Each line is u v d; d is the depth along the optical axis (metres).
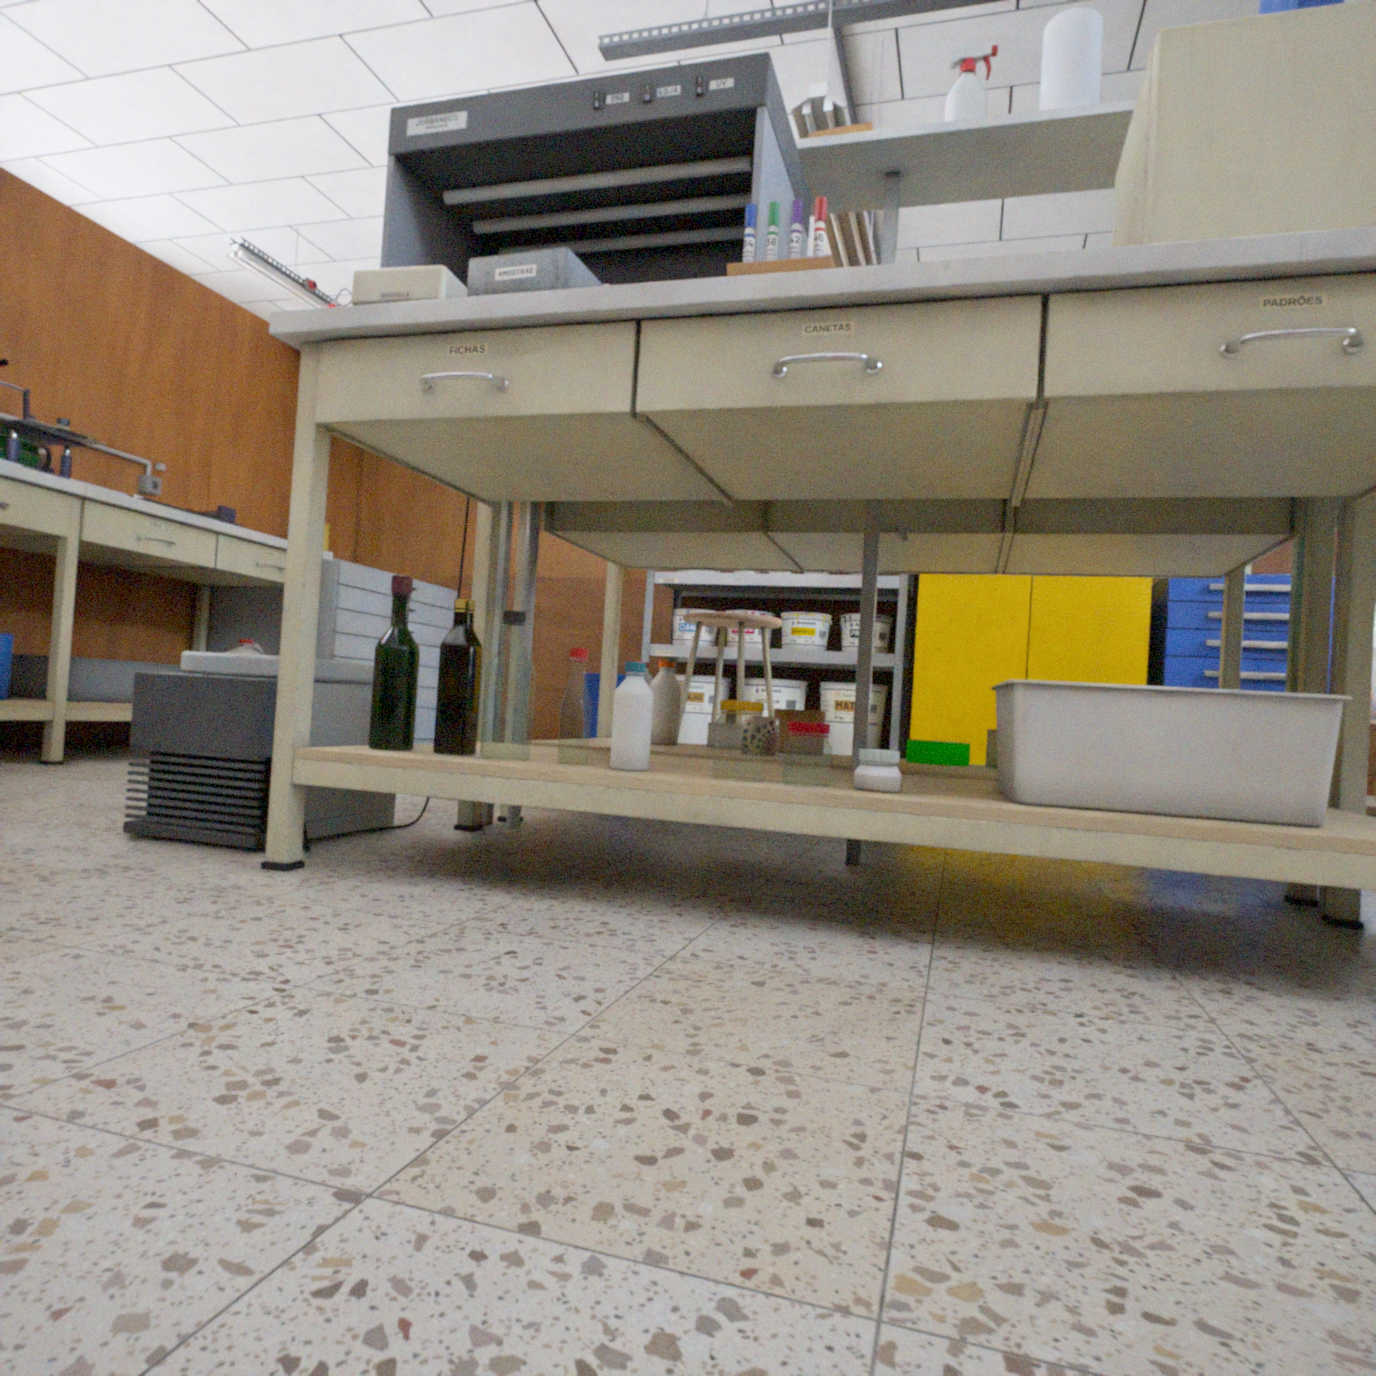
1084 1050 0.880
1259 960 1.292
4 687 2.842
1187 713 1.201
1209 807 1.199
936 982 1.081
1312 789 1.170
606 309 1.317
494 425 1.453
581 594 4.918
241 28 5.342
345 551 5.249
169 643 4.127
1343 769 1.580
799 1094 0.736
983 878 1.848
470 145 1.624
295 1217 0.523
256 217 7.499
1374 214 1.257
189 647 4.234
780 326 1.273
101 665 3.174
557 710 4.934
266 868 1.492
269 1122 0.634
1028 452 1.401
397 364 1.447
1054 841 1.161
